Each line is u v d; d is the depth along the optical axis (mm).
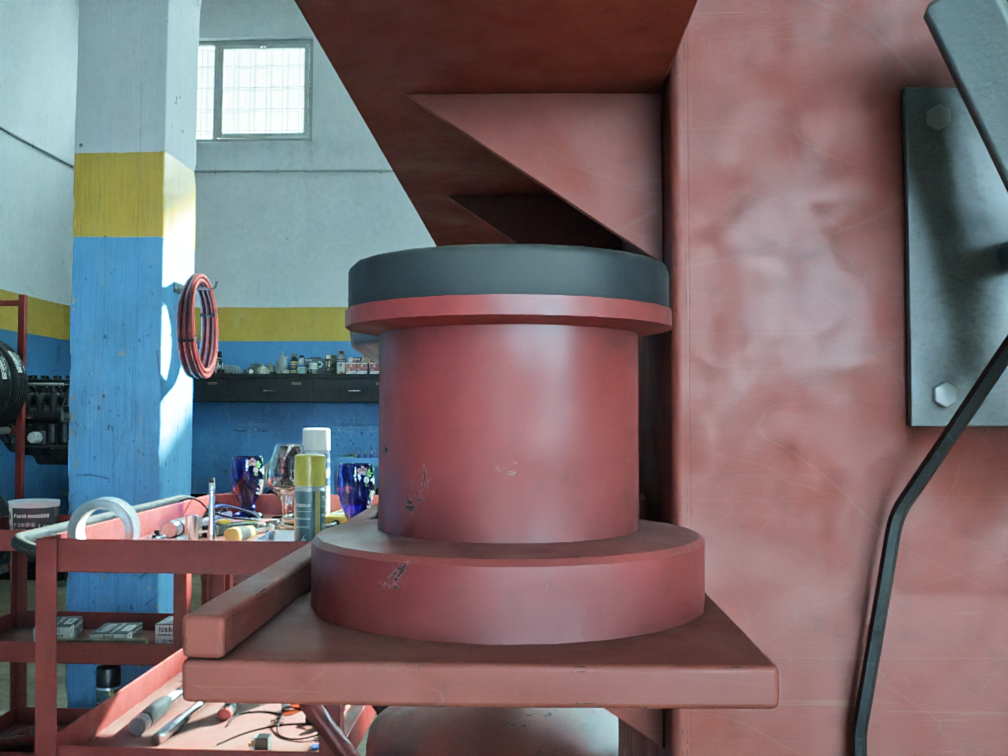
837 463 465
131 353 3123
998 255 458
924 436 464
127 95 3154
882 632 449
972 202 462
